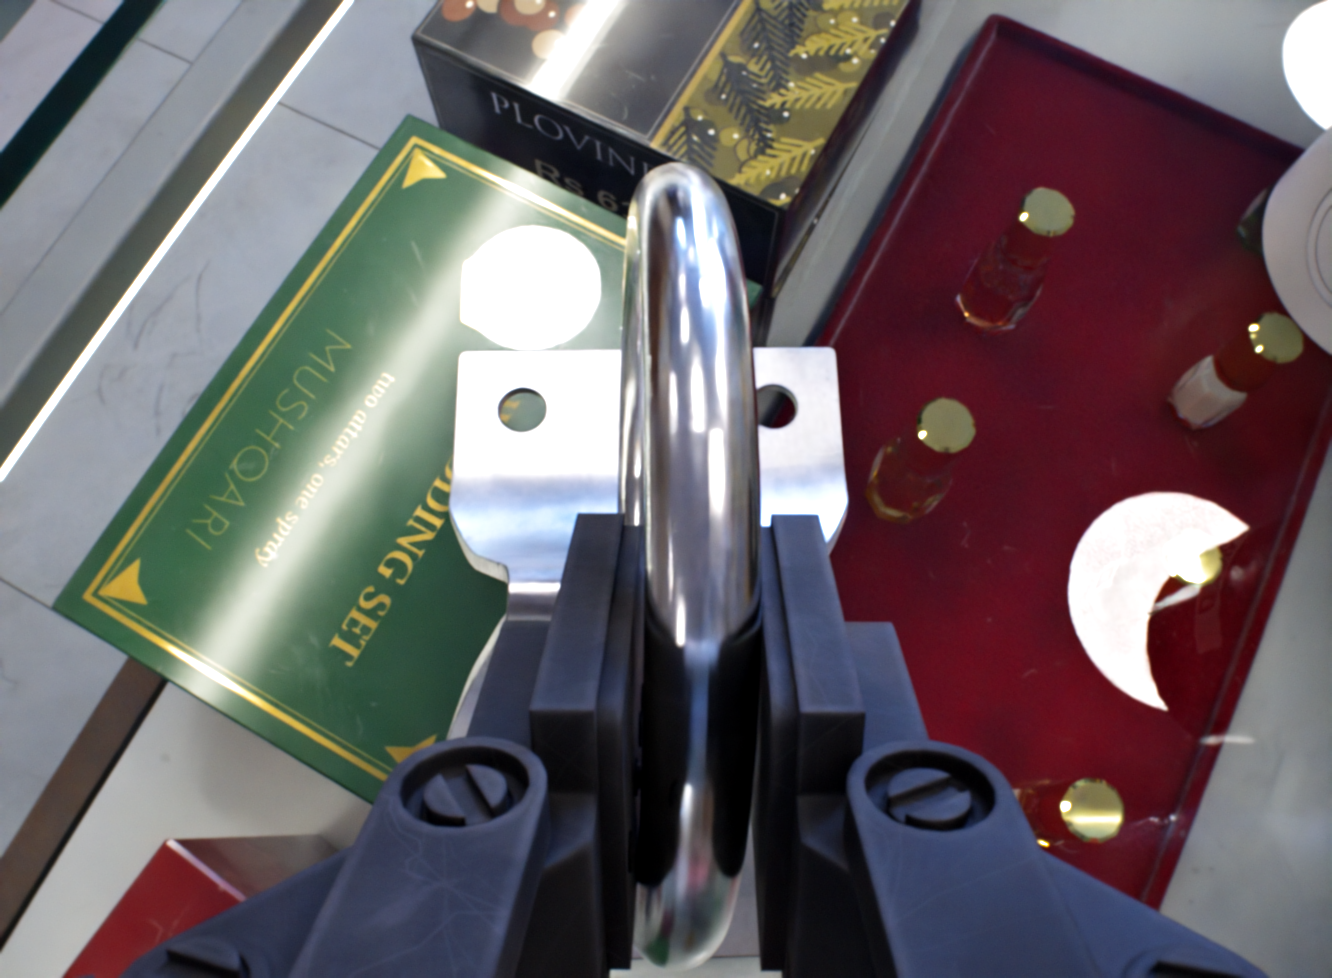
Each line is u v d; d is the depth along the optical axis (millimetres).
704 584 94
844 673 89
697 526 95
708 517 95
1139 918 75
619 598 103
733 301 104
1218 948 72
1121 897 77
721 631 95
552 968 84
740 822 101
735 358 100
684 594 95
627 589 105
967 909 69
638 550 113
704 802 98
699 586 94
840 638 94
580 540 112
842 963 83
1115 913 75
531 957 82
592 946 87
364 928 67
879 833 75
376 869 72
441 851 74
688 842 100
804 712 84
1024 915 68
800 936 86
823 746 85
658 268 106
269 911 76
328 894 77
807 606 99
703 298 102
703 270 104
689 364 99
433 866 72
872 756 83
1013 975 64
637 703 109
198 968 69
